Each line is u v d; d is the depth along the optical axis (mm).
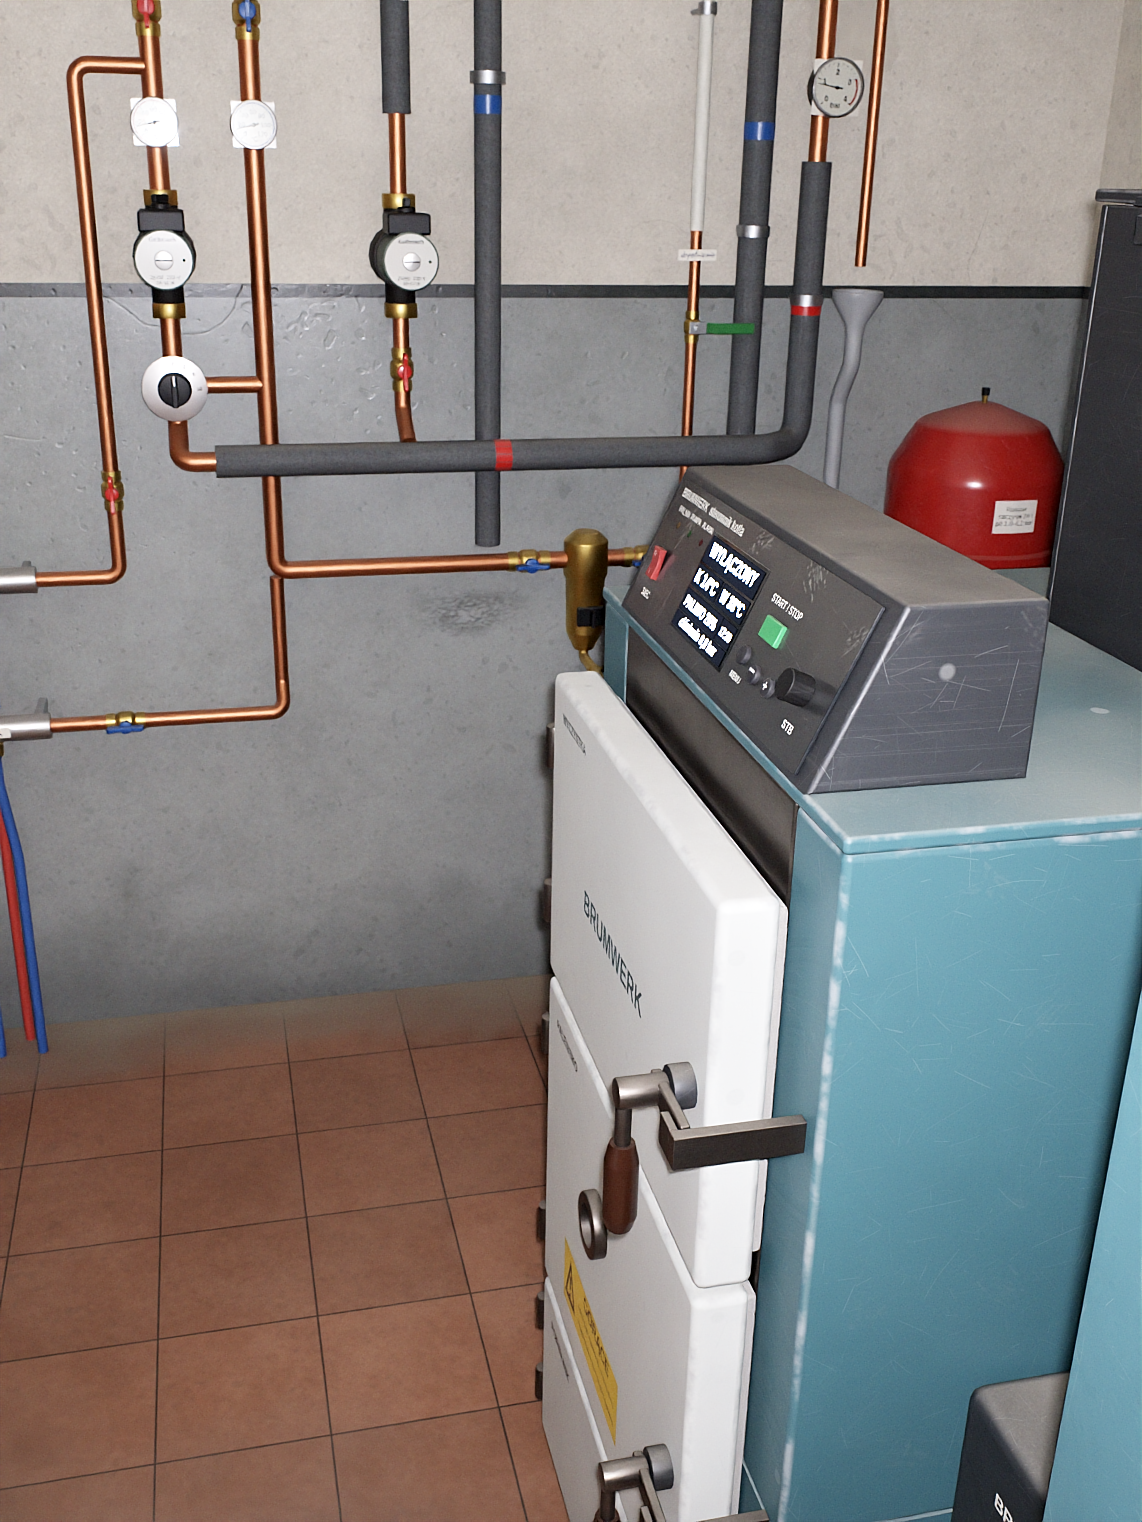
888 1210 989
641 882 1115
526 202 2264
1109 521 1216
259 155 2079
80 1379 1835
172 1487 1689
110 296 2177
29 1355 1870
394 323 2209
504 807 2626
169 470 2286
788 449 2370
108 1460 1722
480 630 2496
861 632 926
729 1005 966
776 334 2427
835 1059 932
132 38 2065
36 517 2267
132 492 2285
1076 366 2559
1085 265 2507
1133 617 1193
